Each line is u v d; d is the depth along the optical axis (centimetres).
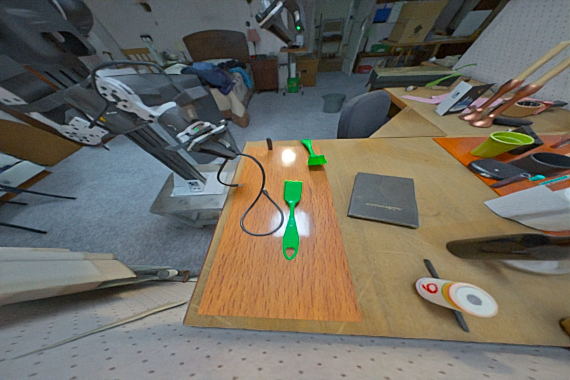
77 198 140.3
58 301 43.8
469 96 65.7
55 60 27.4
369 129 77.3
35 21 25.3
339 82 334.8
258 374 18.3
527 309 26.2
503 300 27.1
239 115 208.1
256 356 21.6
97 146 202.7
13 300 31.4
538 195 32.6
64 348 22.4
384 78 99.4
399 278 30.2
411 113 77.1
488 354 23.3
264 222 40.0
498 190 42.6
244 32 246.3
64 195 143.9
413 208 38.3
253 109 258.8
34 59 26.7
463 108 72.0
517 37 87.2
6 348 22.1
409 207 38.5
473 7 269.2
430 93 93.4
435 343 26.1
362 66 379.5
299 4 35.2
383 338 27.4
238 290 30.1
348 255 33.5
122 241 109.3
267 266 32.8
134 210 127.5
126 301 45.3
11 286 26.1
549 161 46.6
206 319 27.5
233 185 46.4
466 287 21.9
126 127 28.7
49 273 32.3
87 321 31.4
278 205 43.3
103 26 243.3
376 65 361.2
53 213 129.9
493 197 41.5
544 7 77.9
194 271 93.4
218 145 162.2
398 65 368.8
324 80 351.2
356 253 33.7
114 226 118.0
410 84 101.1
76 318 32.7
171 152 25.1
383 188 43.1
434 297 23.9
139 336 26.2
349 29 661.6
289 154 59.2
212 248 36.2
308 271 31.7
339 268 31.8
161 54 265.4
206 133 29.7
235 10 224.5
